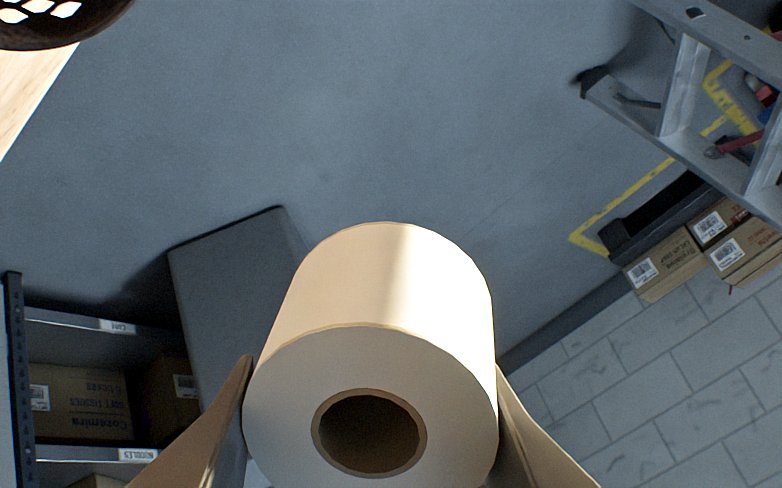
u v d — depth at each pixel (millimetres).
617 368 3054
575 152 2302
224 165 1824
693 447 2774
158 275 2086
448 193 2247
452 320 193
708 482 2706
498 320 3116
